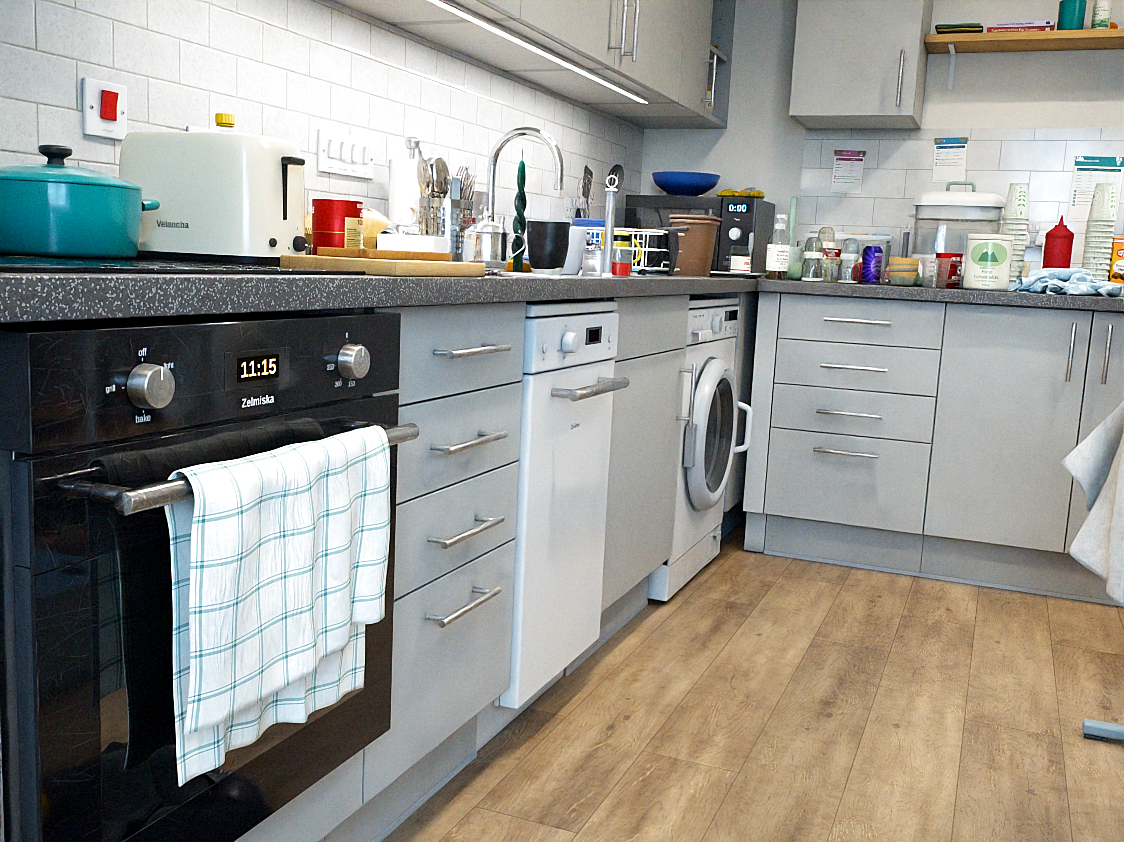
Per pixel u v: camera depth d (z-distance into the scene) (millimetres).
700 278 2908
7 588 967
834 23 3521
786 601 3125
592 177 3513
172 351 1049
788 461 3503
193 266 1221
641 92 3263
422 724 1709
